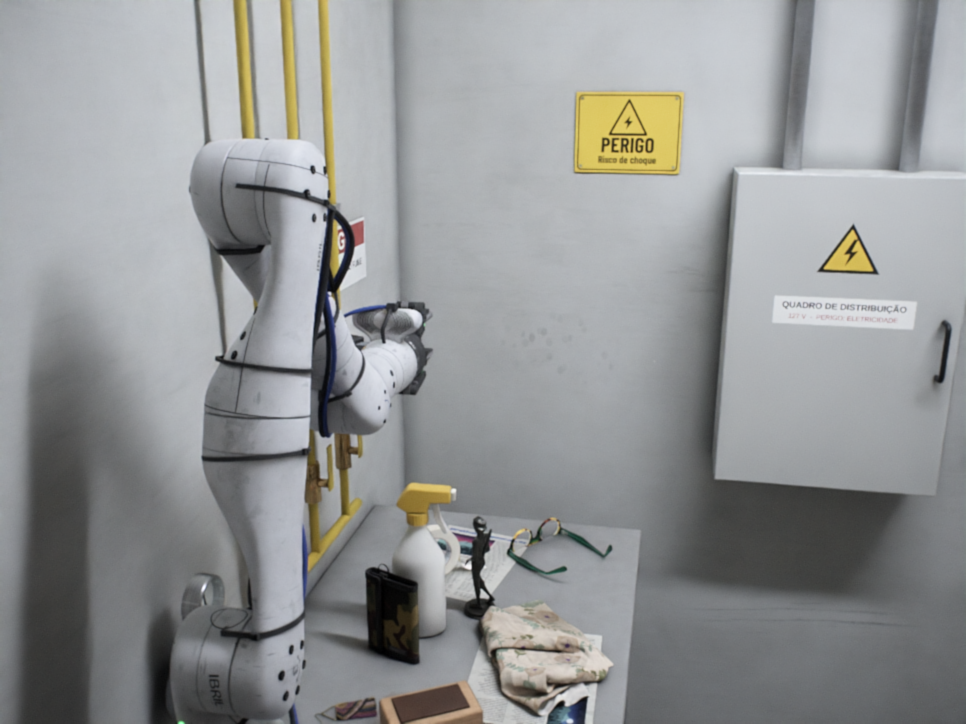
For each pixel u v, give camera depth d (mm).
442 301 1891
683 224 1746
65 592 872
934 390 1606
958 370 1714
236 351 766
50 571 848
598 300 1822
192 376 1087
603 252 1793
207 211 769
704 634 1978
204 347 1111
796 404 1664
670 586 1963
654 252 1772
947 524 1800
